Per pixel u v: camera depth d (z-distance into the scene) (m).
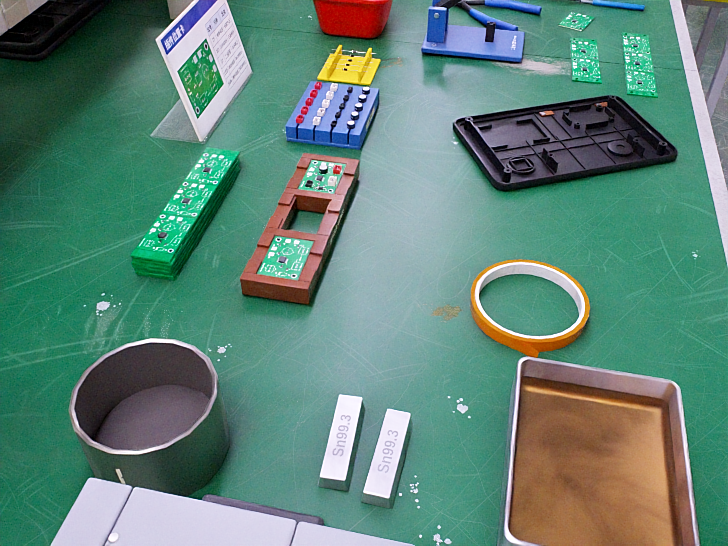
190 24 0.693
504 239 0.605
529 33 0.894
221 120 0.742
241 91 0.786
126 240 0.602
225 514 0.312
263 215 0.627
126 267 0.578
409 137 0.719
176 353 0.452
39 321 0.534
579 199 0.646
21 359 0.507
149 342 0.446
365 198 0.646
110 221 0.620
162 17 0.924
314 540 0.304
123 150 0.700
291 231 0.582
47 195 0.647
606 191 0.655
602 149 0.697
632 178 0.669
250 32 0.893
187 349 0.444
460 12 0.939
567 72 0.820
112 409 0.460
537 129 0.725
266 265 0.554
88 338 0.522
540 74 0.816
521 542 0.374
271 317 0.538
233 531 0.307
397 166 0.682
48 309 0.543
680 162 0.689
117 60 0.837
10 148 0.702
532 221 0.622
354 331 0.528
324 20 0.867
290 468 0.444
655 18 0.928
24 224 0.617
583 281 0.568
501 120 0.737
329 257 0.587
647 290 0.560
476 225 0.618
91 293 0.556
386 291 0.559
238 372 0.499
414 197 0.647
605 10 0.945
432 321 0.535
